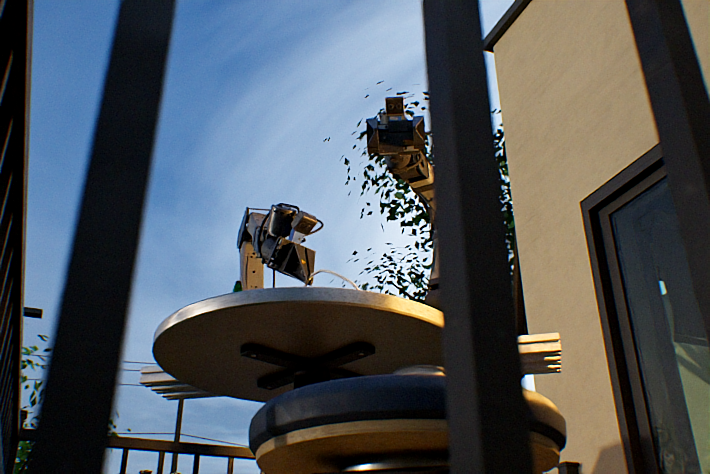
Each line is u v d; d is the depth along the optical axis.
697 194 0.276
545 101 3.380
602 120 2.964
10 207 0.934
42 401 0.154
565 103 3.227
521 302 5.670
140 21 0.207
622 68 2.904
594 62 3.083
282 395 0.762
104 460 0.153
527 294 3.240
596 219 2.951
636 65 2.829
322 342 1.413
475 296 0.209
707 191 0.271
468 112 0.242
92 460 0.152
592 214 2.955
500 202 0.229
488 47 3.958
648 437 2.500
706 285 0.264
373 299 1.263
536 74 3.494
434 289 1.767
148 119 0.194
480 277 0.213
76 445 0.152
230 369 1.563
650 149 2.678
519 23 3.732
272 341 1.409
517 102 3.612
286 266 1.567
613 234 2.862
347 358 1.445
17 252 1.046
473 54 0.255
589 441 2.701
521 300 5.669
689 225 0.277
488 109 0.246
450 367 0.210
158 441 2.212
